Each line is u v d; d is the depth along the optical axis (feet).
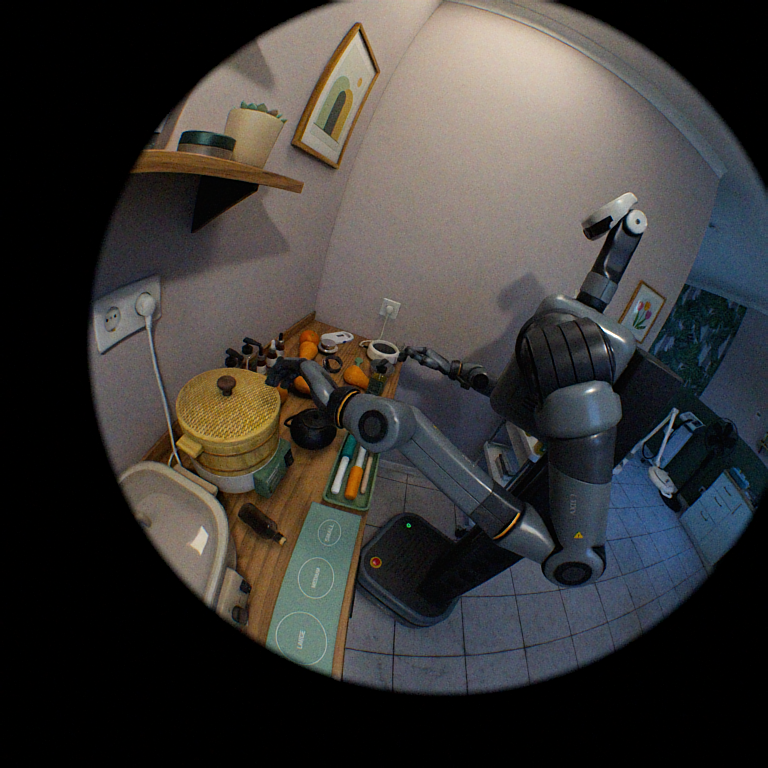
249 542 1.002
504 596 3.188
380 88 2.334
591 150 2.821
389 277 3.514
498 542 0.969
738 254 4.668
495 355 4.068
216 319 1.541
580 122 2.655
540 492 1.543
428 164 2.927
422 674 1.628
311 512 1.360
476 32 2.070
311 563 1.070
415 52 2.227
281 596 0.808
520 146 2.839
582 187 3.049
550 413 0.857
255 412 1.201
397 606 2.189
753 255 3.953
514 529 0.954
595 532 0.797
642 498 6.681
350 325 3.782
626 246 1.288
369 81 1.957
